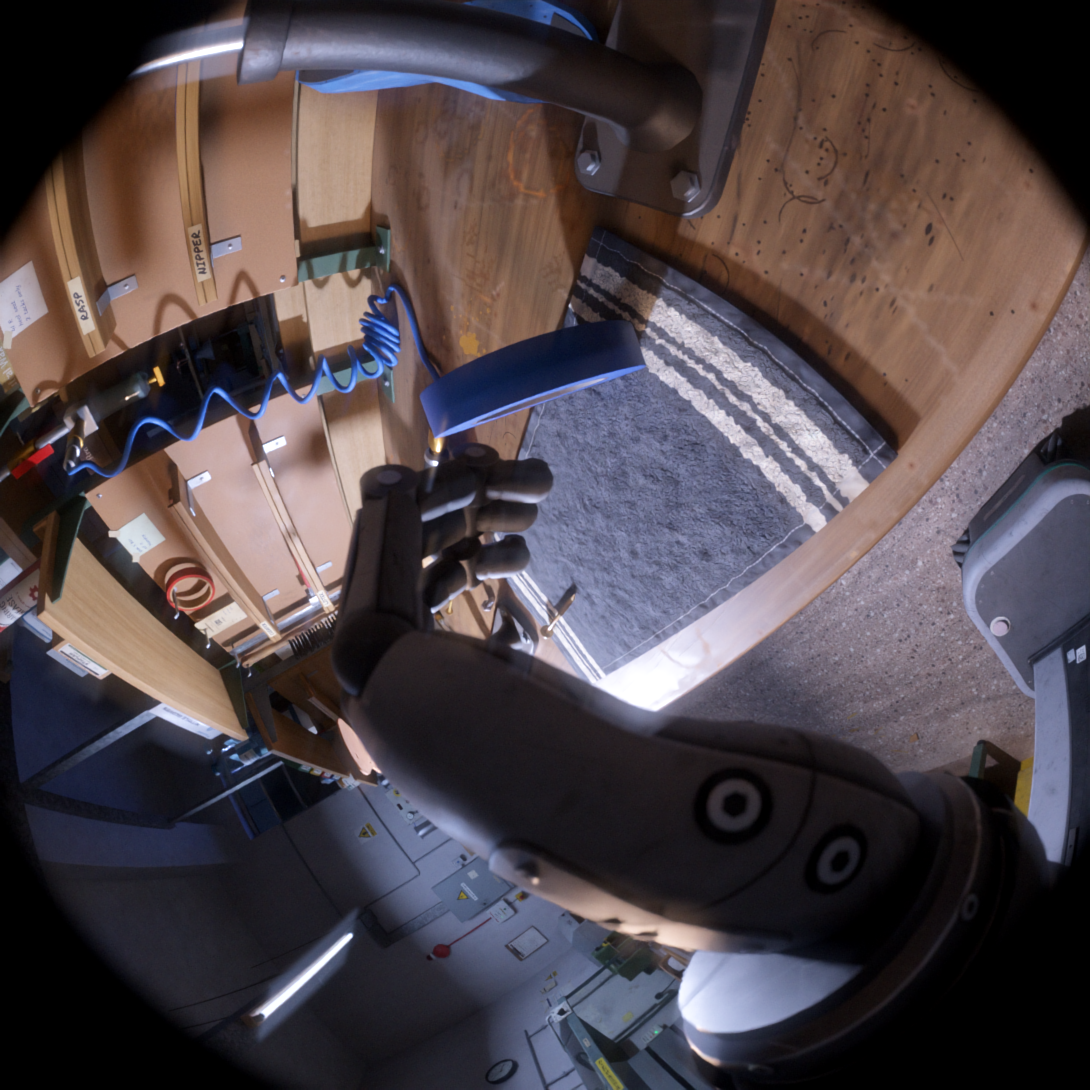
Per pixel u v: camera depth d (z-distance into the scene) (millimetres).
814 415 163
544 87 90
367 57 54
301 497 610
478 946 2317
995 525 469
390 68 63
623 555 324
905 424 132
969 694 685
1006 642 439
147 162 136
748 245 149
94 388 302
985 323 82
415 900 2505
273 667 900
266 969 1508
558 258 238
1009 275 62
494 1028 1510
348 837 2738
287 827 2618
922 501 702
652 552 296
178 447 387
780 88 85
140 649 403
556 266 243
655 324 208
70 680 1599
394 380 552
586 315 242
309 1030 1157
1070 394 301
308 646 794
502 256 275
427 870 2719
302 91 205
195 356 3361
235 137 187
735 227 148
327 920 2151
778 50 70
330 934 2065
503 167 224
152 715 656
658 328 208
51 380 189
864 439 147
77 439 252
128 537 384
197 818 2319
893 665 893
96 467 255
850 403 147
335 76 139
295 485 585
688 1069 549
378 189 358
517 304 290
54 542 251
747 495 213
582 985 1219
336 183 332
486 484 94
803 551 203
